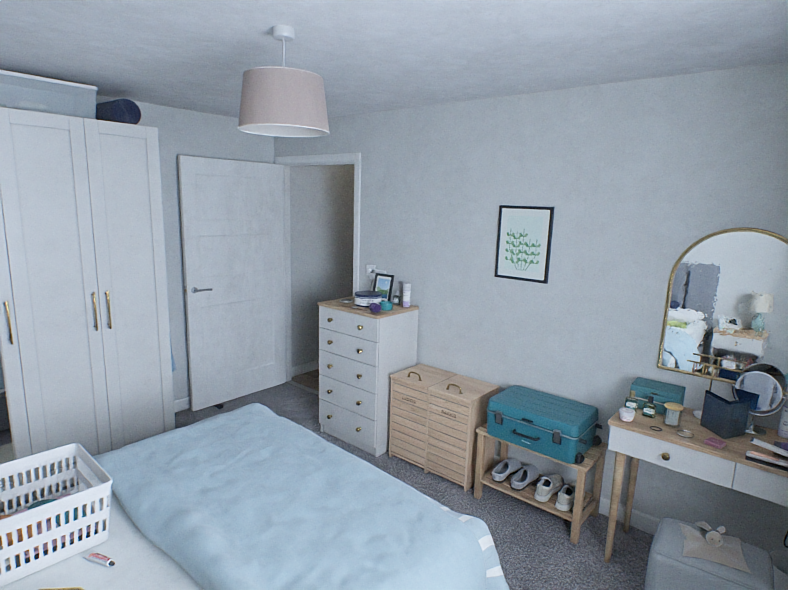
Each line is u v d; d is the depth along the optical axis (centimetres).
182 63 241.9
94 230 283.4
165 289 319.7
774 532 234.0
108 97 332.9
